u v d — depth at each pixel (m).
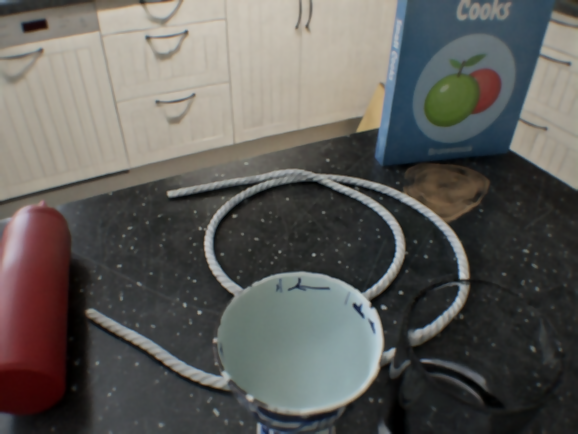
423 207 0.430
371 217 0.429
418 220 0.426
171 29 1.652
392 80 0.445
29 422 0.258
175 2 1.600
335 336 0.237
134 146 1.862
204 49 1.761
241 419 0.266
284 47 1.915
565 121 1.567
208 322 0.326
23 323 0.255
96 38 1.545
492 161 0.519
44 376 0.243
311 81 2.081
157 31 1.633
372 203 0.436
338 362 0.233
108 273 0.364
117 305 0.337
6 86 1.488
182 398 0.276
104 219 0.422
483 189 0.470
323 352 0.240
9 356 0.234
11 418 0.259
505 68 0.457
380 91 2.098
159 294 0.347
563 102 1.552
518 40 0.439
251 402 0.177
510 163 0.516
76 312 0.330
